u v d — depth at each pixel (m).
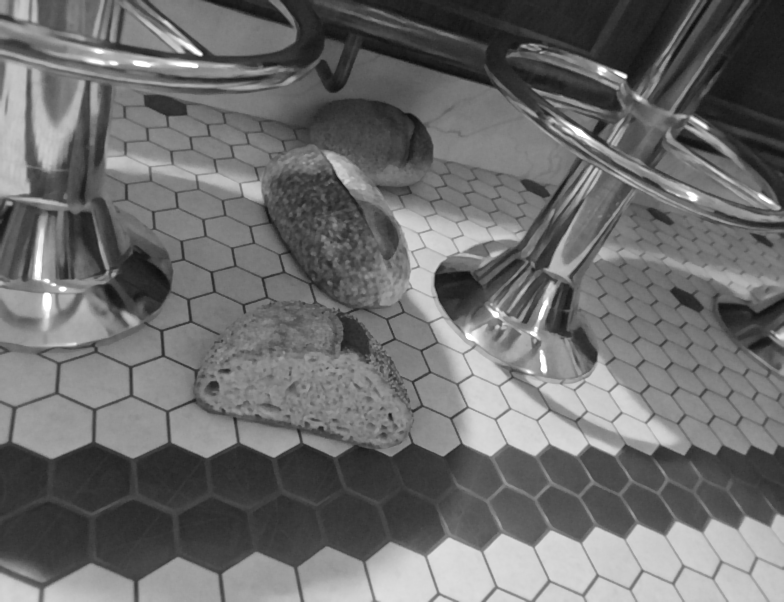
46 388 0.508
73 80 0.473
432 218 0.964
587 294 0.968
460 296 0.794
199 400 0.538
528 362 0.756
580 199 0.715
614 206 0.711
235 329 0.553
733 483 0.753
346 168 0.810
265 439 0.550
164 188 0.766
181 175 0.800
